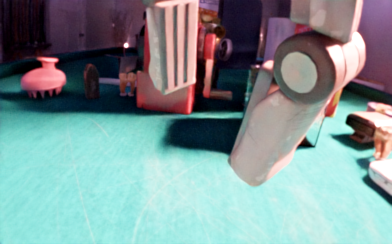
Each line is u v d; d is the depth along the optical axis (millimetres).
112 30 3910
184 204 133
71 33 2635
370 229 109
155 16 65
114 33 4121
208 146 212
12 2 1458
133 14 4097
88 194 131
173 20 67
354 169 183
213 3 4007
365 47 1724
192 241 106
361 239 103
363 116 246
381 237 102
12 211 103
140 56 285
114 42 4084
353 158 205
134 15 3966
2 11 1365
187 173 166
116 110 291
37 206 112
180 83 86
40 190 126
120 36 4181
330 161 197
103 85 435
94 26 3287
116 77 530
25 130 207
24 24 1635
